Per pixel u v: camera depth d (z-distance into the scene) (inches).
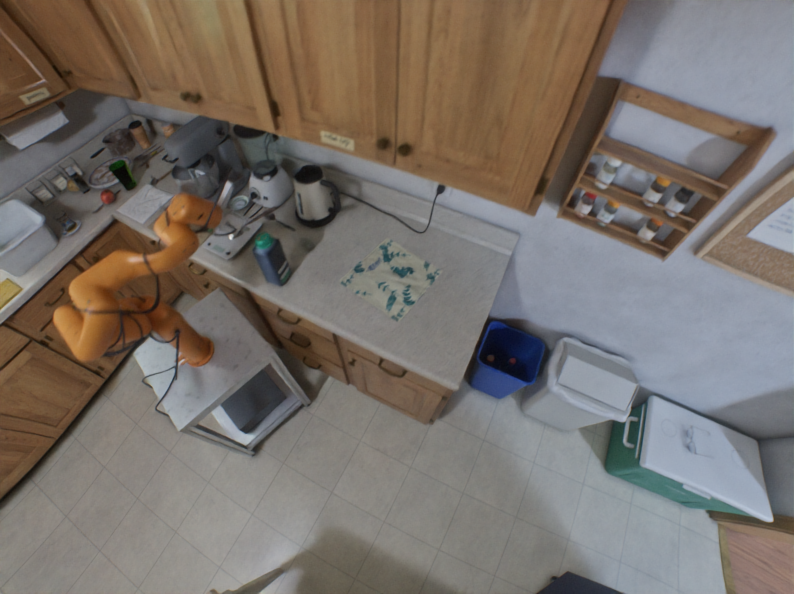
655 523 59.80
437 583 55.91
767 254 32.45
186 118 66.45
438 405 56.73
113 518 59.66
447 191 50.91
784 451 52.63
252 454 68.18
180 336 42.36
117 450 67.43
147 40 36.04
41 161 60.66
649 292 46.22
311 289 49.57
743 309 39.41
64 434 68.46
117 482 63.66
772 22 21.34
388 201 57.77
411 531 61.25
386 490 65.59
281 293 49.15
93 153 69.46
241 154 66.39
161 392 45.99
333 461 68.65
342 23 25.55
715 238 34.23
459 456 69.31
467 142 29.45
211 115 42.32
